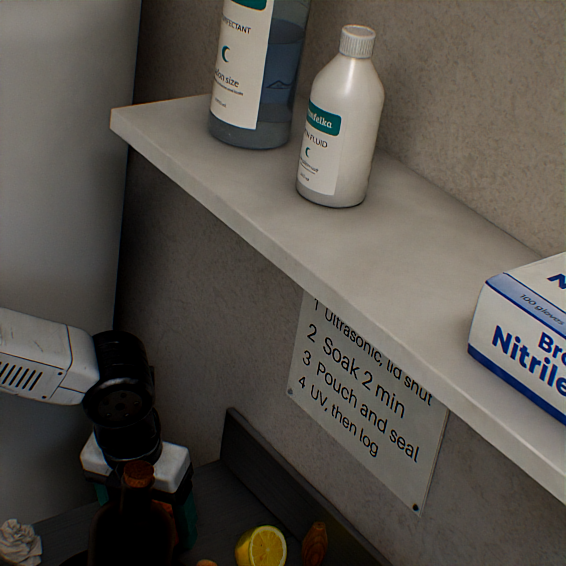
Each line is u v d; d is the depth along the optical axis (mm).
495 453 1206
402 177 1198
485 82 1117
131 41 1368
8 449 1461
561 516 1151
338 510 1439
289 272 1052
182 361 1659
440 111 1171
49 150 1294
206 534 1487
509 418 889
